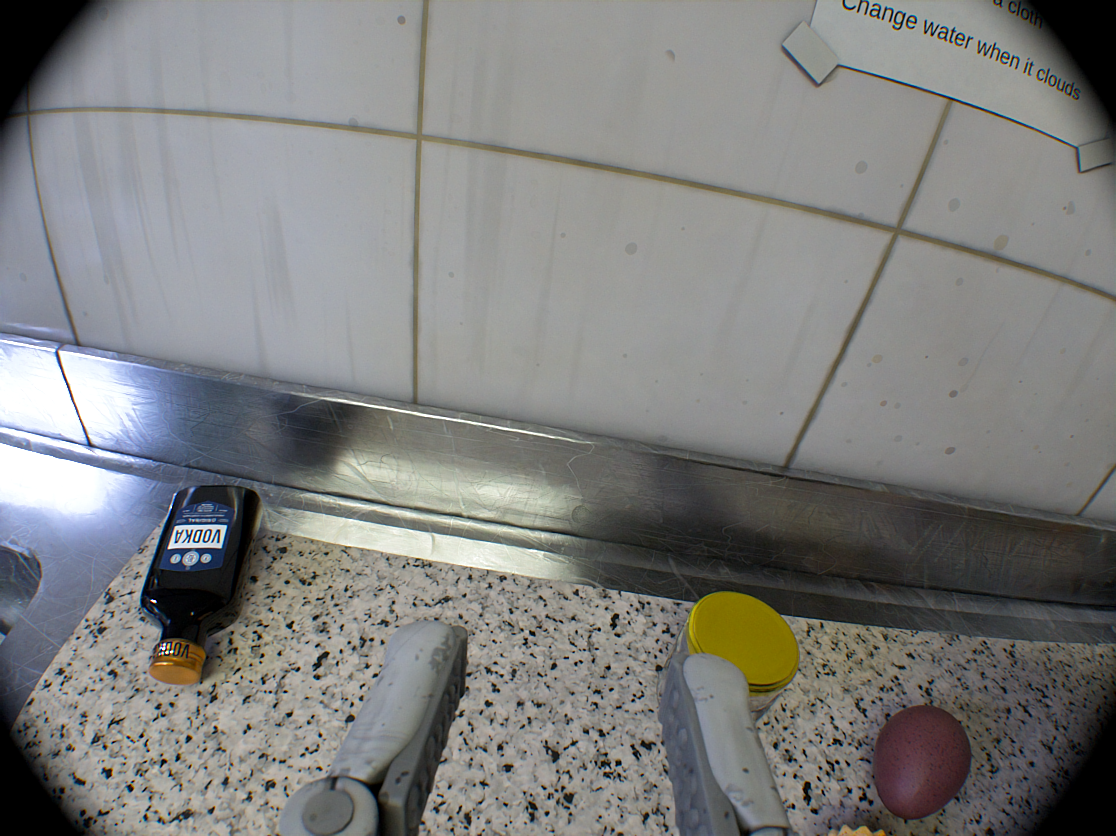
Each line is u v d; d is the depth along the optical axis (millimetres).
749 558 474
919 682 397
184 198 345
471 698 344
